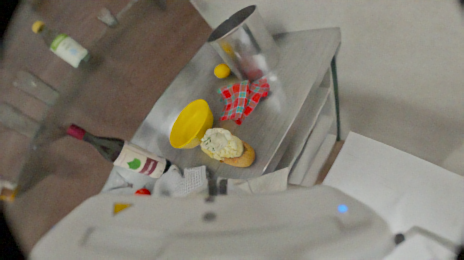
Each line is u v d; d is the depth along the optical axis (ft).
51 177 1.307
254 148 1.062
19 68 0.848
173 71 2.161
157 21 1.764
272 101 1.199
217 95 1.747
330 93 2.026
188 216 0.254
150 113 2.107
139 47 1.734
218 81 1.927
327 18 1.240
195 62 2.345
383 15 0.874
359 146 0.688
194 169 1.179
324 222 0.238
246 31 1.082
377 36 1.057
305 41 1.362
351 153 0.697
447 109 0.990
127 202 0.272
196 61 2.351
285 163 1.797
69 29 1.111
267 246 0.197
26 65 0.896
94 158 1.694
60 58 1.142
